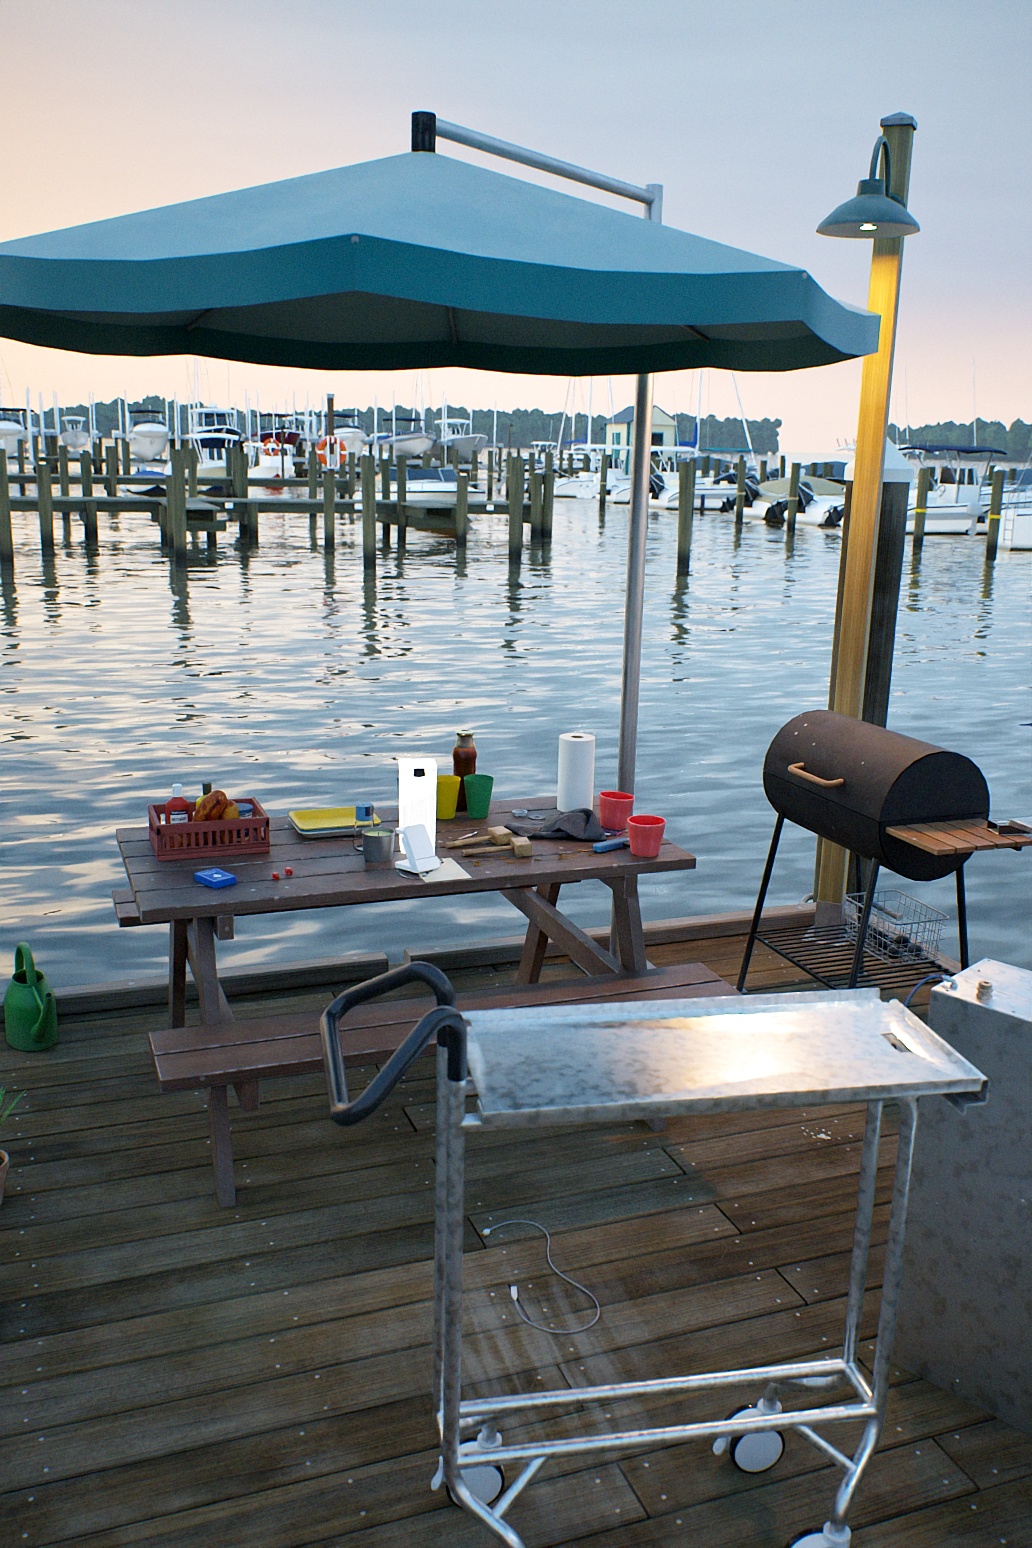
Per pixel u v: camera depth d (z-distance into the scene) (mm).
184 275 2375
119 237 2608
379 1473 2411
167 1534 2263
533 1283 2972
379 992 2067
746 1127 3683
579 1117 1856
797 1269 3047
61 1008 4257
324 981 4562
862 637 4801
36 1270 2969
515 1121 1838
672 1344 2781
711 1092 1943
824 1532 2153
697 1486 2401
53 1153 3454
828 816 4137
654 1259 3072
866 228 4185
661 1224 3211
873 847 3954
